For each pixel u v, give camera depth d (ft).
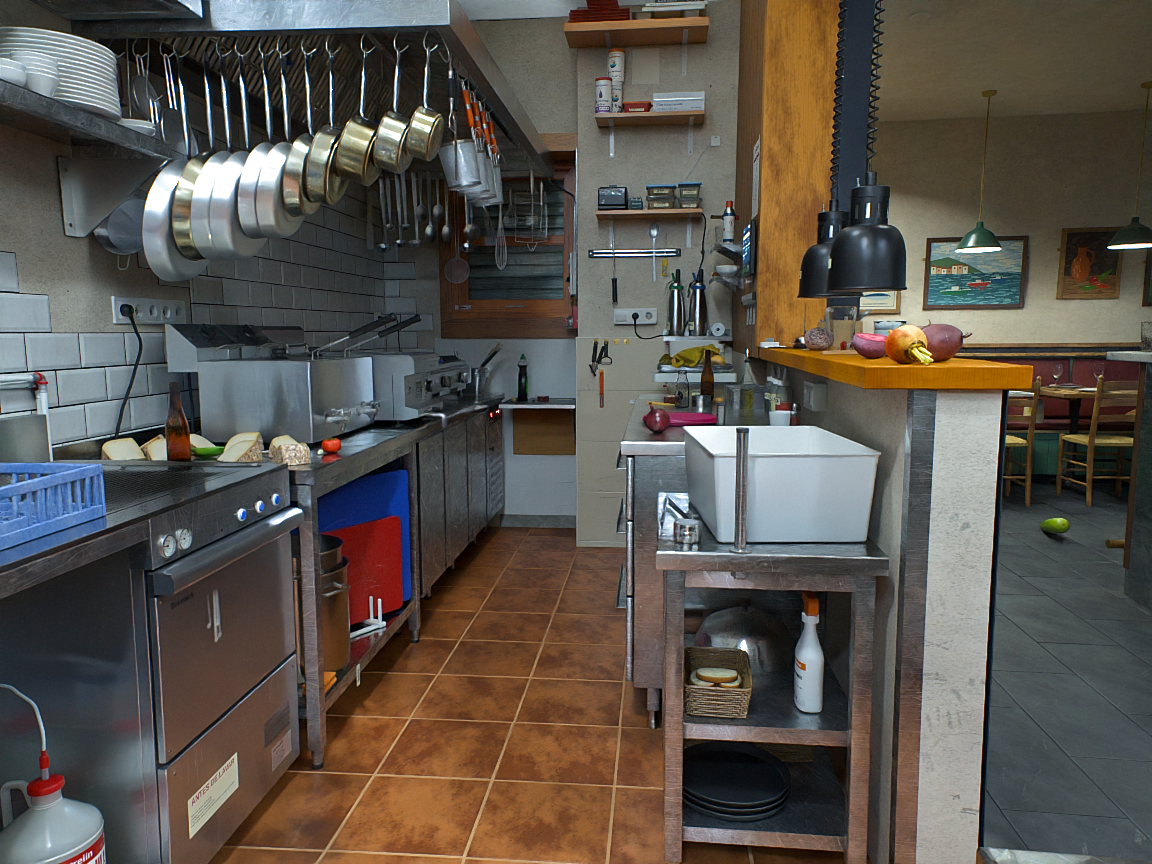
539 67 14.868
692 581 5.784
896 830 5.685
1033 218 22.334
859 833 5.858
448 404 13.661
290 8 7.699
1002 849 1.837
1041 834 6.739
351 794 7.279
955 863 5.681
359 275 15.266
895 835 5.691
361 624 9.637
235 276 10.840
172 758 5.669
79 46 6.653
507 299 16.494
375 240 15.487
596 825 6.803
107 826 5.618
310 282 13.106
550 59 14.832
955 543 5.404
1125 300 22.380
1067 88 19.644
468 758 7.856
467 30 8.284
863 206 7.055
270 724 6.977
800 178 10.314
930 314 22.897
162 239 7.755
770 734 5.972
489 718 8.646
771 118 10.258
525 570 13.901
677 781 5.943
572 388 16.469
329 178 7.779
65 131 7.286
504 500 16.906
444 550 11.971
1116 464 21.376
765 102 10.241
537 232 15.073
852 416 6.977
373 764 7.764
